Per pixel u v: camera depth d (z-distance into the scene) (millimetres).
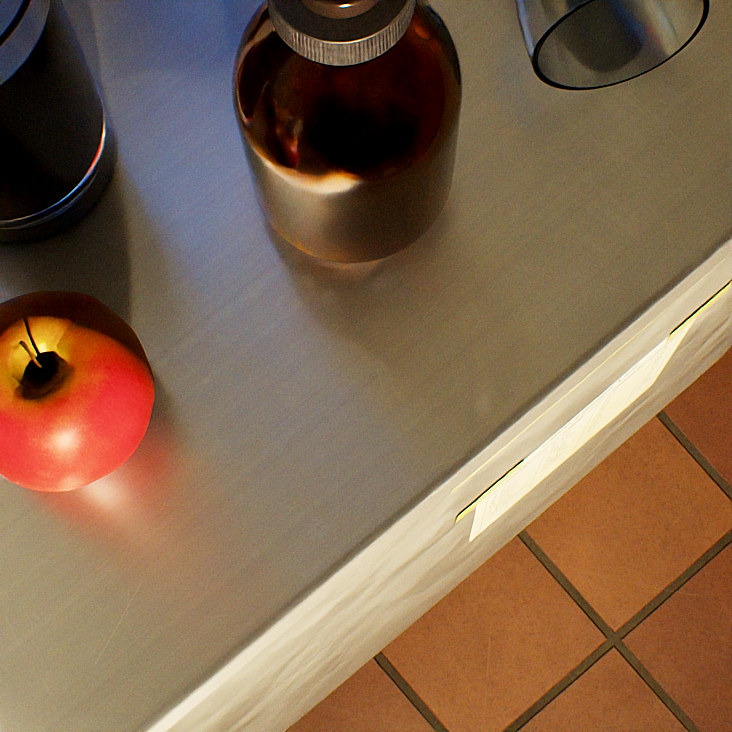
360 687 1426
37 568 560
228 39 611
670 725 1426
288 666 828
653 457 1486
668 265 594
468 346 584
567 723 1424
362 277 589
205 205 594
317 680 1065
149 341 581
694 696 1433
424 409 578
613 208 599
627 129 607
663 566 1461
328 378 580
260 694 846
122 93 604
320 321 585
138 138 600
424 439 575
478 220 596
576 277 592
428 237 594
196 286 587
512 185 600
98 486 567
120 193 594
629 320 589
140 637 555
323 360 581
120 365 527
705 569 1462
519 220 597
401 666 1432
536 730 1422
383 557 719
